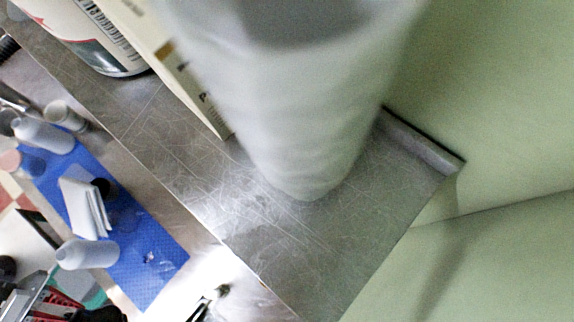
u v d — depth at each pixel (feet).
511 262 0.900
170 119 1.459
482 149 1.034
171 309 3.309
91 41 1.276
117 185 3.804
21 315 2.113
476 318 0.859
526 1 0.593
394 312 1.432
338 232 1.223
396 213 1.221
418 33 0.837
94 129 4.084
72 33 1.226
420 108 1.095
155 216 3.635
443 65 0.864
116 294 3.419
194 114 1.453
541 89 0.715
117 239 3.599
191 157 1.389
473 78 0.827
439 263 1.371
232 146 1.383
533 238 0.888
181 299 3.328
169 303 3.329
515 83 0.750
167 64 0.835
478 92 0.853
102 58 1.386
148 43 0.784
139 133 1.455
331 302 1.152
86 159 3.960
